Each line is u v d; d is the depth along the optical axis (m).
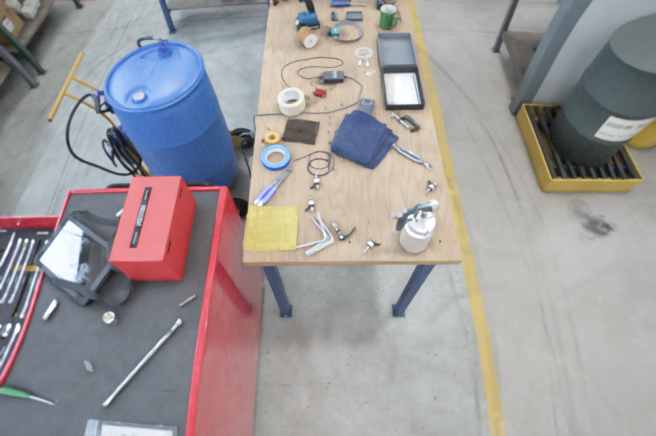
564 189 2.421
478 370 1.936
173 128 1.801
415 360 1.972
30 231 1.408
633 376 1.887
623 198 2.417
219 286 1.201
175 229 1.089
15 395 0.974
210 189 1.294
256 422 1.848
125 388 0.992
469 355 1.975
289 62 1.797
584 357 1.936
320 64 1.784
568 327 2.021
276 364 1.981
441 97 2.899
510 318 2.062
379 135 1.520
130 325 1.078
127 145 2.081
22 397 0.983
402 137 1.551
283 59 1.809
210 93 1.899
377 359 1.980
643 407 1.825
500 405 1.846
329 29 1.877
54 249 1.169
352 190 1.431
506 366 1.939
